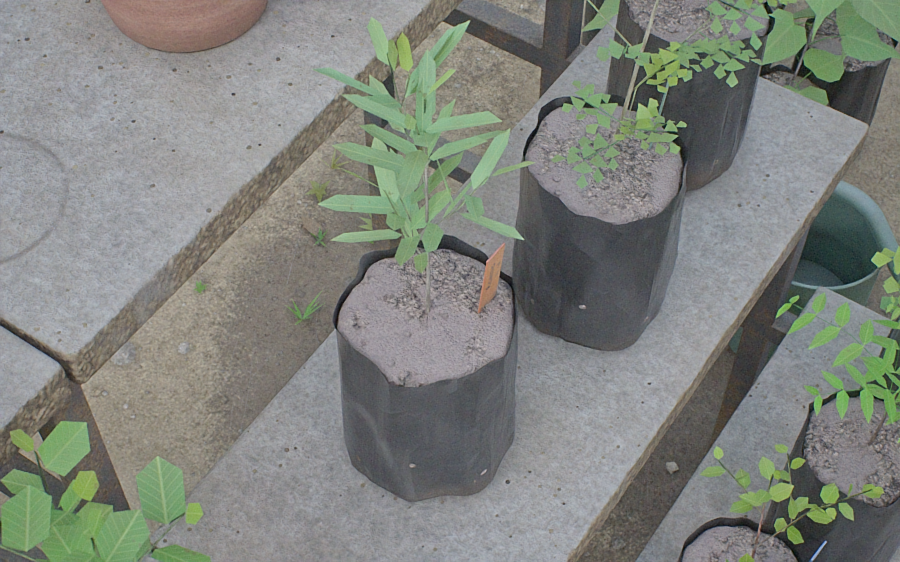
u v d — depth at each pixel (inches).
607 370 48.08
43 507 28.03
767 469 40.92
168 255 38.22
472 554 44.18
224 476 45.83
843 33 75.75
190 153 40.30
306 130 41.15
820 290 62.58
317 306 79.86
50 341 36.63
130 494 72.95
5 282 37.70
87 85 41.87
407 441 41.58
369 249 82.20
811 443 49.33
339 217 83.61
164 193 39.45
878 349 60.75
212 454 74.29
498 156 35.21
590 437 46.58
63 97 41.59
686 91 48.04
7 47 42.80
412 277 41.41
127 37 43.02
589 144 44.21
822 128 54.40
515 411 47.17
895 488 48.40
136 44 42.85
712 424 75.20
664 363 48.23
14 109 41.32
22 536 27.73
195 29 41.50
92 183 39.67
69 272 37.88
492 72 90.50
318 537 44.55
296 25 43.28
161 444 74.67
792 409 59.04
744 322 64.34
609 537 71.51
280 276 81.07
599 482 45.61
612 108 40.33
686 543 47.37
